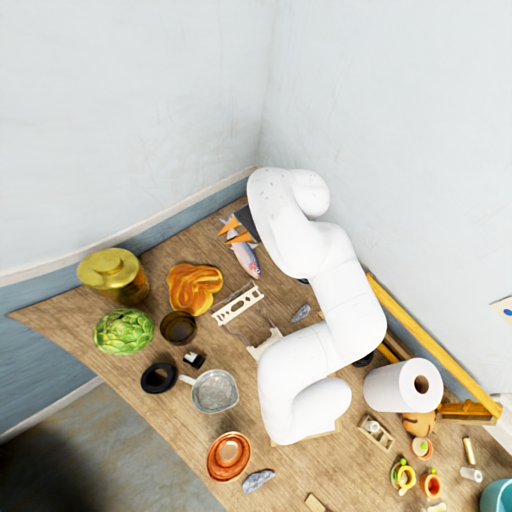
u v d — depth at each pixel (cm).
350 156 67.6
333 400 58.3
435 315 82.9
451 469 90.9
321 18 52.6
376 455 84.6
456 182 55.3
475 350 81.2
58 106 46.3
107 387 136.1
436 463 89.9
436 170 56.4
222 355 80.5
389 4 44.8
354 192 73.7
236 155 83.2
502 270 60.5
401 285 84.4
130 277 63.4
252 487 69.9
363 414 87.9
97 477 127.2
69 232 62.0
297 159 79.9
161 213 76.5
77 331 71.7
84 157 52.6
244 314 86.9
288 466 75.7
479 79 43.3
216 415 74.5
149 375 71.3
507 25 38.2
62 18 41.9
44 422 129.0
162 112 55.7
